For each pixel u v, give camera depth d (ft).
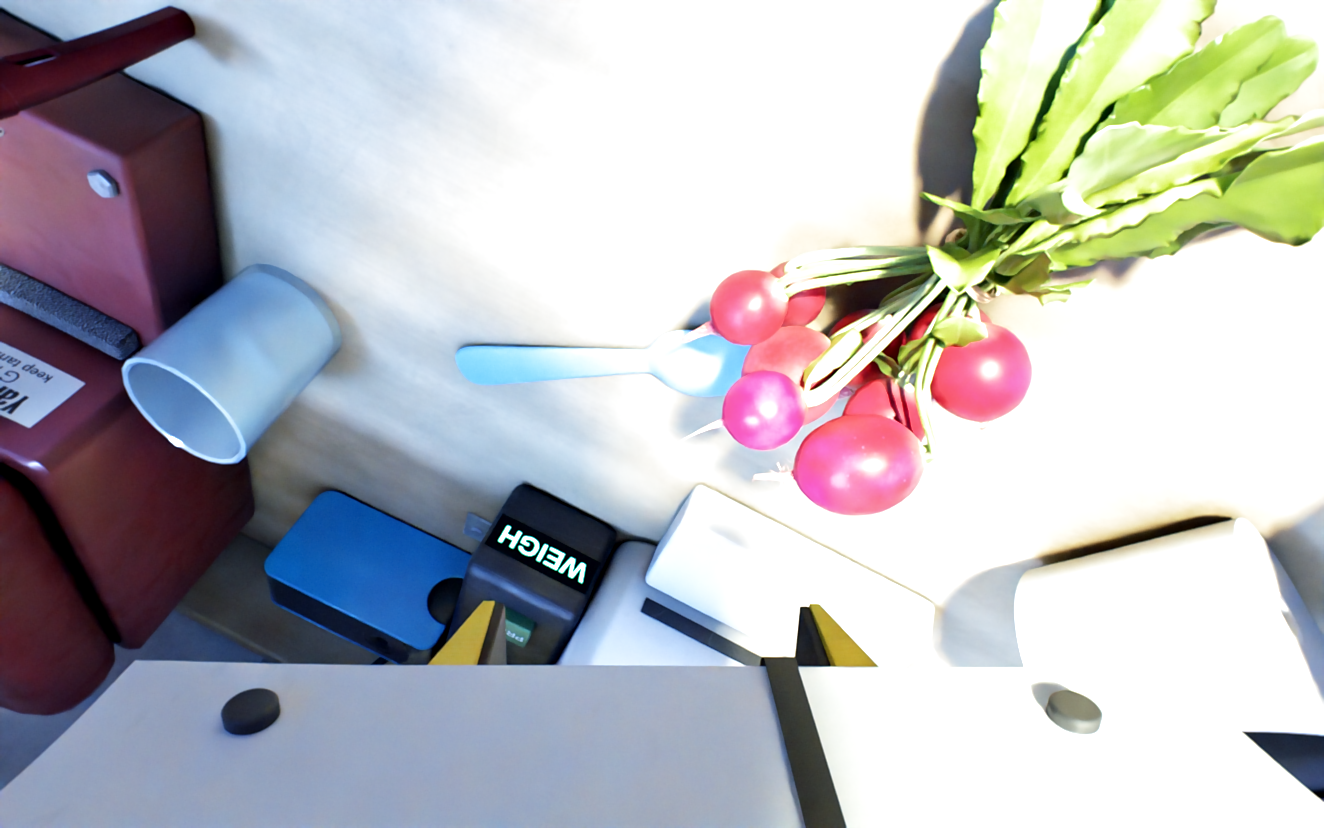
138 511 1.378
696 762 0.274
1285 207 0.561
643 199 0.928
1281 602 0.890
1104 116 0.632
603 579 1.368
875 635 1.204
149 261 1.109
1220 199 0.570
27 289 1.212
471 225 1.048
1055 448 0.969
